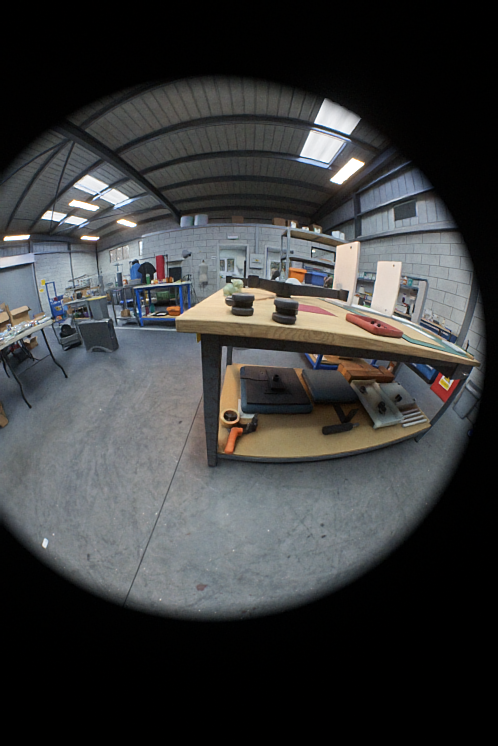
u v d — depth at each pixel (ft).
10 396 2.586
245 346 1.075
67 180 5.230
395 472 1.031
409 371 3.876
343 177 4.455
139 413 3.355
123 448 2.426
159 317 8.972
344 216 9.581
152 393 4.053
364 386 2.702
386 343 0.655
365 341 0.705
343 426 1.867
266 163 7.754
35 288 14.060
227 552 0.877
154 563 0.626
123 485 1.726
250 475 2.067
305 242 11.580
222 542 1.031
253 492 1.769
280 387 2.764
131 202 14.523
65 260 18.770
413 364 3.771
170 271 15.468
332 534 0.723
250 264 13.801
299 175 8.259
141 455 2.359
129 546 0.783
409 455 1.096
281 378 3.130
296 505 1.406
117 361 5.576
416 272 3.290
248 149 6.193
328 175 6.493
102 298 9.623
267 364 5.423
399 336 0.683
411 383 3.128
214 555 0.839
